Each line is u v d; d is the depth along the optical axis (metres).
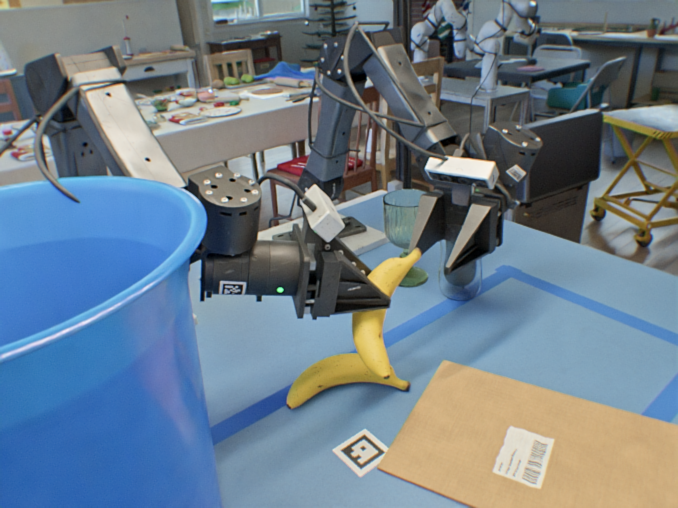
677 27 4.851
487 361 0.738
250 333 0.830
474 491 0.545
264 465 0.596
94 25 4.737
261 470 0.590
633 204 3.302
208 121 2.579
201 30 7.108
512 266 0.978
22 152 2.174
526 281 0.926
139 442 0.345
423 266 0.997
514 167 0.705
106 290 0.518
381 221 1.197
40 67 0.609
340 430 0.638
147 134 0.614
